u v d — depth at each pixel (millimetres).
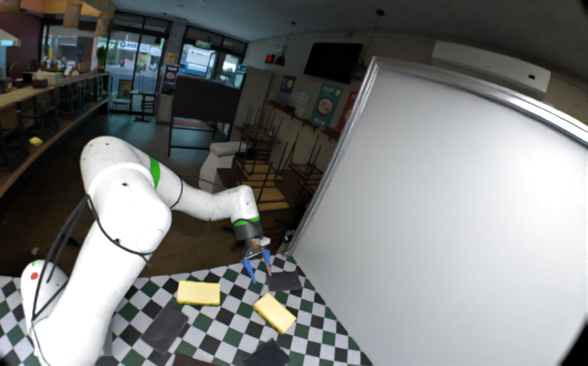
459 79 322
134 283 481
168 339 366
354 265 591
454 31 1021
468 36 957
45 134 1000
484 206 292
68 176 1565
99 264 161
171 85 3958
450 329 286
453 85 348
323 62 2379
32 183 1146
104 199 191
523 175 219
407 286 424
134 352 292
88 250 162
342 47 2098
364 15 1558
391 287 464
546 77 464
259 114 3954
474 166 318
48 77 1224
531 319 130
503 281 219
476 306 254
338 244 660
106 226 174
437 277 359
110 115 3613
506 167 254
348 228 630
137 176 244
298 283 725
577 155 112
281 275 741
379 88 542
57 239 171
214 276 650
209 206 593
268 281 695
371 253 542
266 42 3941
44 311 138
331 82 2384
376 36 1779
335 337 535
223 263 1597
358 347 502
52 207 1130
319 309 643
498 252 246
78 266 155
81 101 1731
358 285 564
